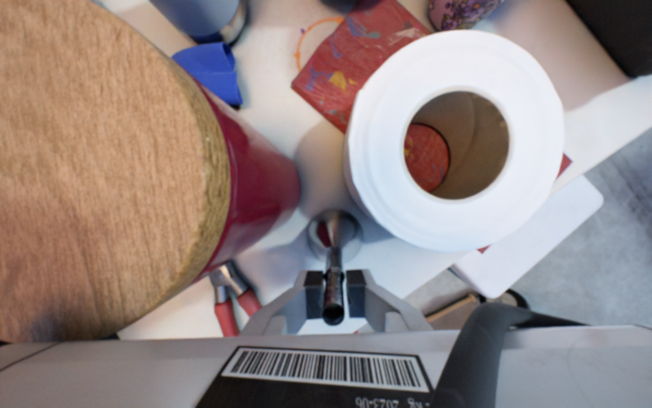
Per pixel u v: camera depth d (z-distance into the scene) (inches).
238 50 6.25
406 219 4.11
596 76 5.94
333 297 2.45
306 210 6.48
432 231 4.13
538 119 3.94
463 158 5.42
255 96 6.32
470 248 4.18
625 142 6.04
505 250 20.38
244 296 6.15
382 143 3.96
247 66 6.27
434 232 4.13
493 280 20.60
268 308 2.23
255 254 6.63
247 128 2.88
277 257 6.61
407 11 5.97
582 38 5.89
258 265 6.65
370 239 6.47
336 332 6.70
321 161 6.37
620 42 5.51
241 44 6.24
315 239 5.61
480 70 3.83
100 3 6.26
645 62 5.40
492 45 3.80
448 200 4.11
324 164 6.37
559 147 4.00
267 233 4.22
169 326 6.89
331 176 6.39
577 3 5.65
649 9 4.81
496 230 4.15
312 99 6.16
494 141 4.36
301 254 6.58
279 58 6.22
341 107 6.15
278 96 6.29
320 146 6.34
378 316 2.49
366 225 6.45
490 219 4.15
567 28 5.89
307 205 6.47
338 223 5.58
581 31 5.88
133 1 6.27
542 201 4.10
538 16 5.90
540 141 3.98
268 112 6.33
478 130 4.68
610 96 5.96
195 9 4.75
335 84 6.11
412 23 5.96
